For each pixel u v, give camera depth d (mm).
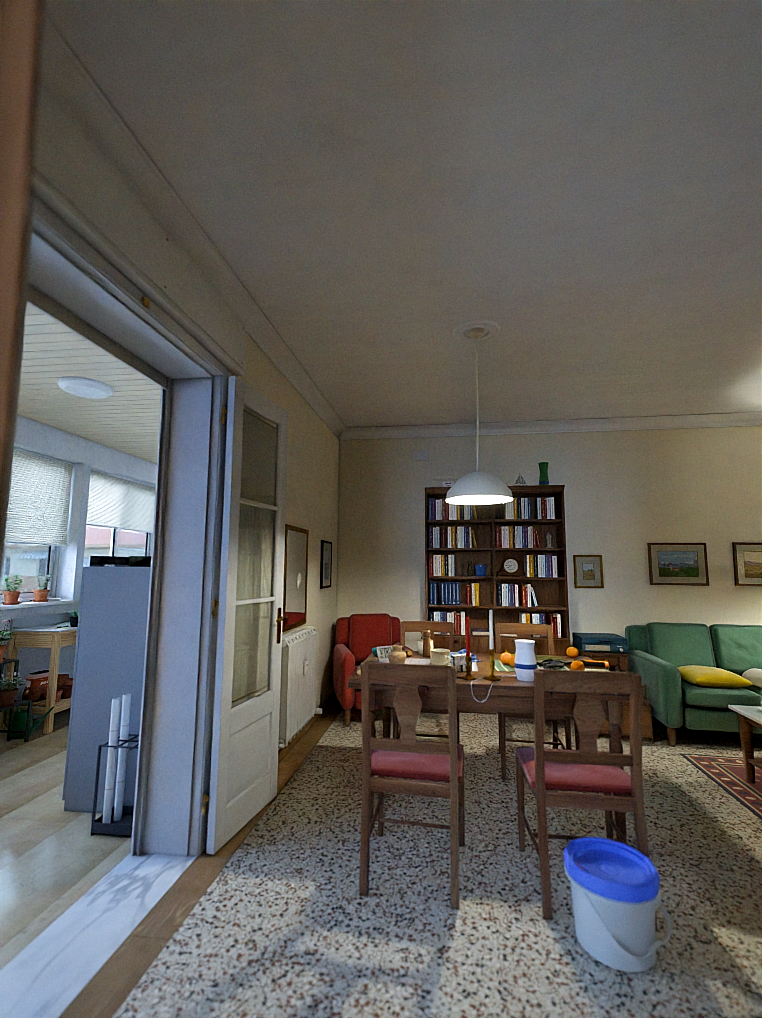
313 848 2340
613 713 2362
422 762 2183
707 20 1364
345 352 3382
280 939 1782
